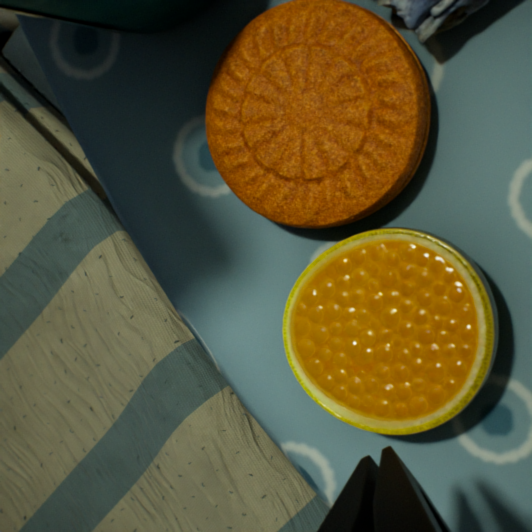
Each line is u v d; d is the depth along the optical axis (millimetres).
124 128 246
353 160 212
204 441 621
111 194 252
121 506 659
